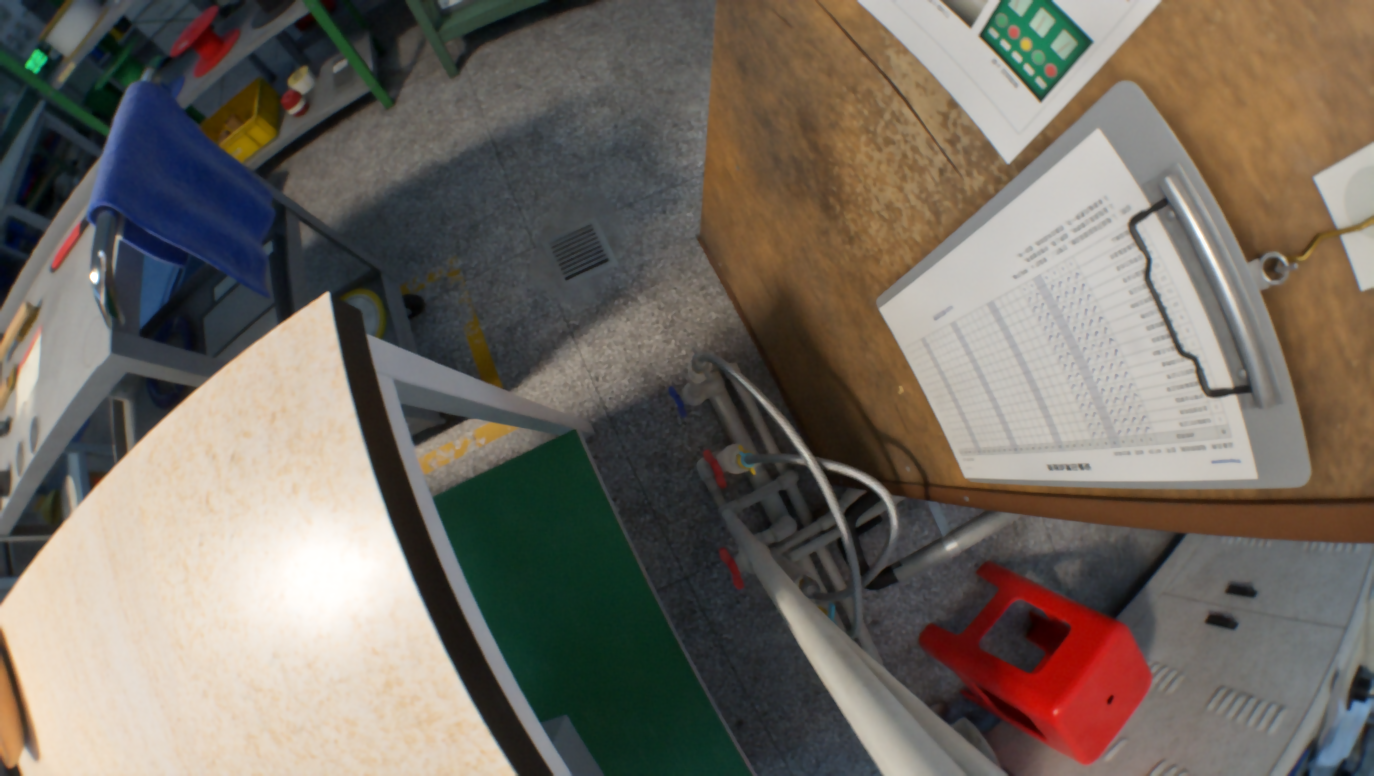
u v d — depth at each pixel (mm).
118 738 148
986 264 275
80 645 163
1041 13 149
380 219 1176
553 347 1104
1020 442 313
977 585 998
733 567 632
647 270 1143
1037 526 1024
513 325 1114
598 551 798
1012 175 232
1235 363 123
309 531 200
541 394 1082
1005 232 246
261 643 186
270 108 1070
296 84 1078
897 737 147
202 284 611
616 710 740
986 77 207
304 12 772
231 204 381
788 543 929
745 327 1026
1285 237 86
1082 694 521
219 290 588
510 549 796
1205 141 107
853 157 381
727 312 1124
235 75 1370
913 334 404
